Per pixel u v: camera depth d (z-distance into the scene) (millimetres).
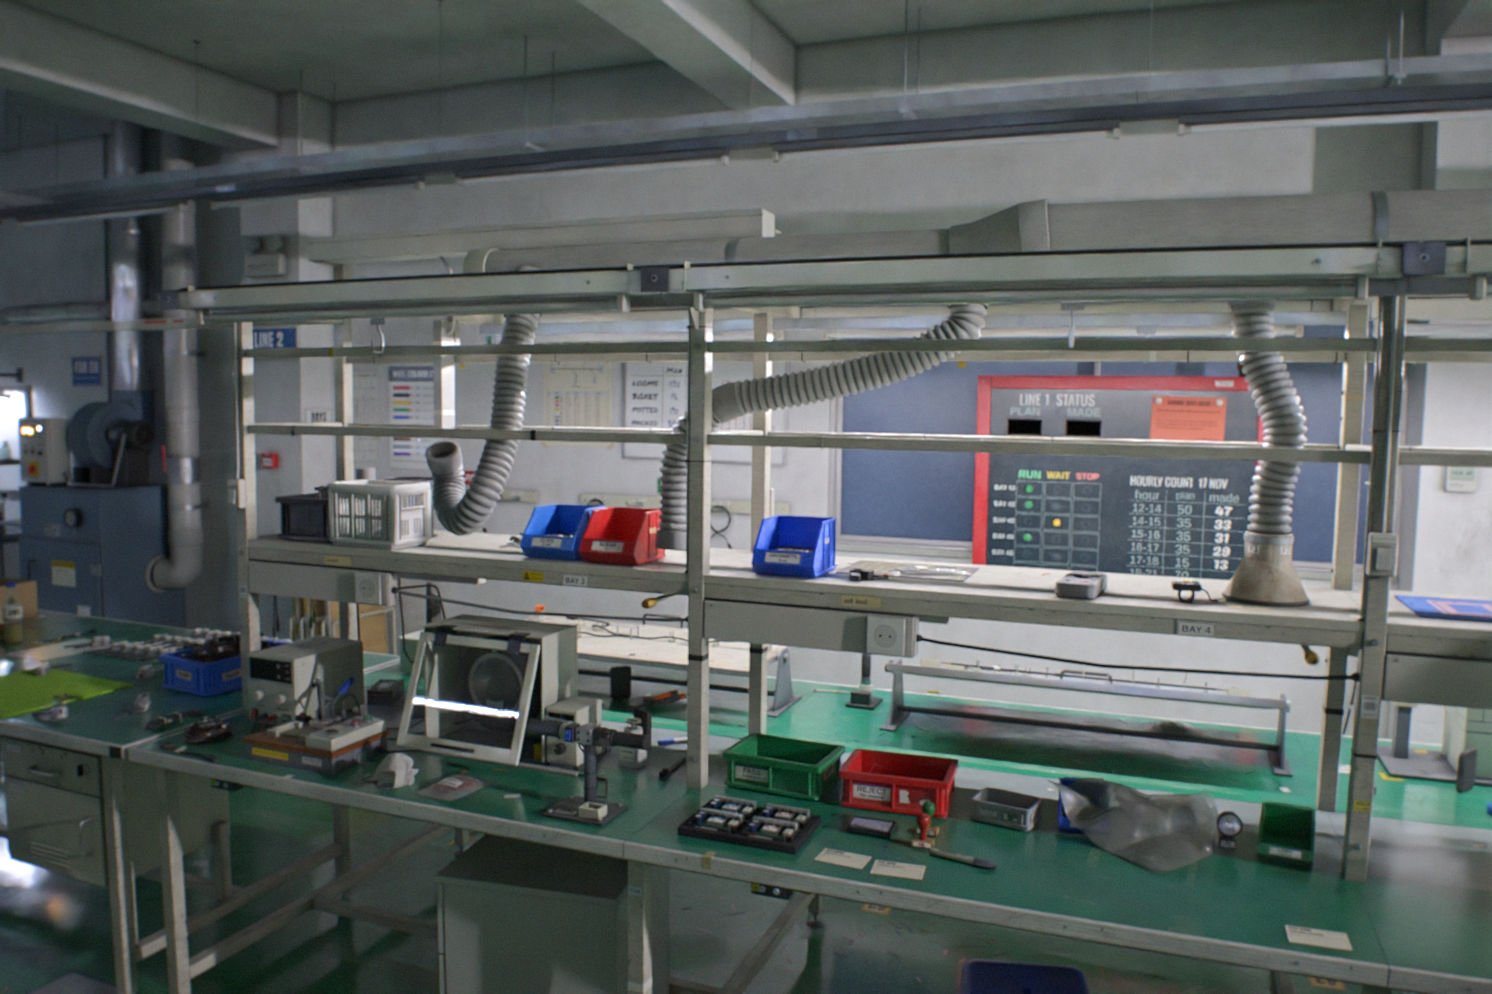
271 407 6134
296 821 4298
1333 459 1994
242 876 3774
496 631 2694
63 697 3099
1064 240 2292
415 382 6074
